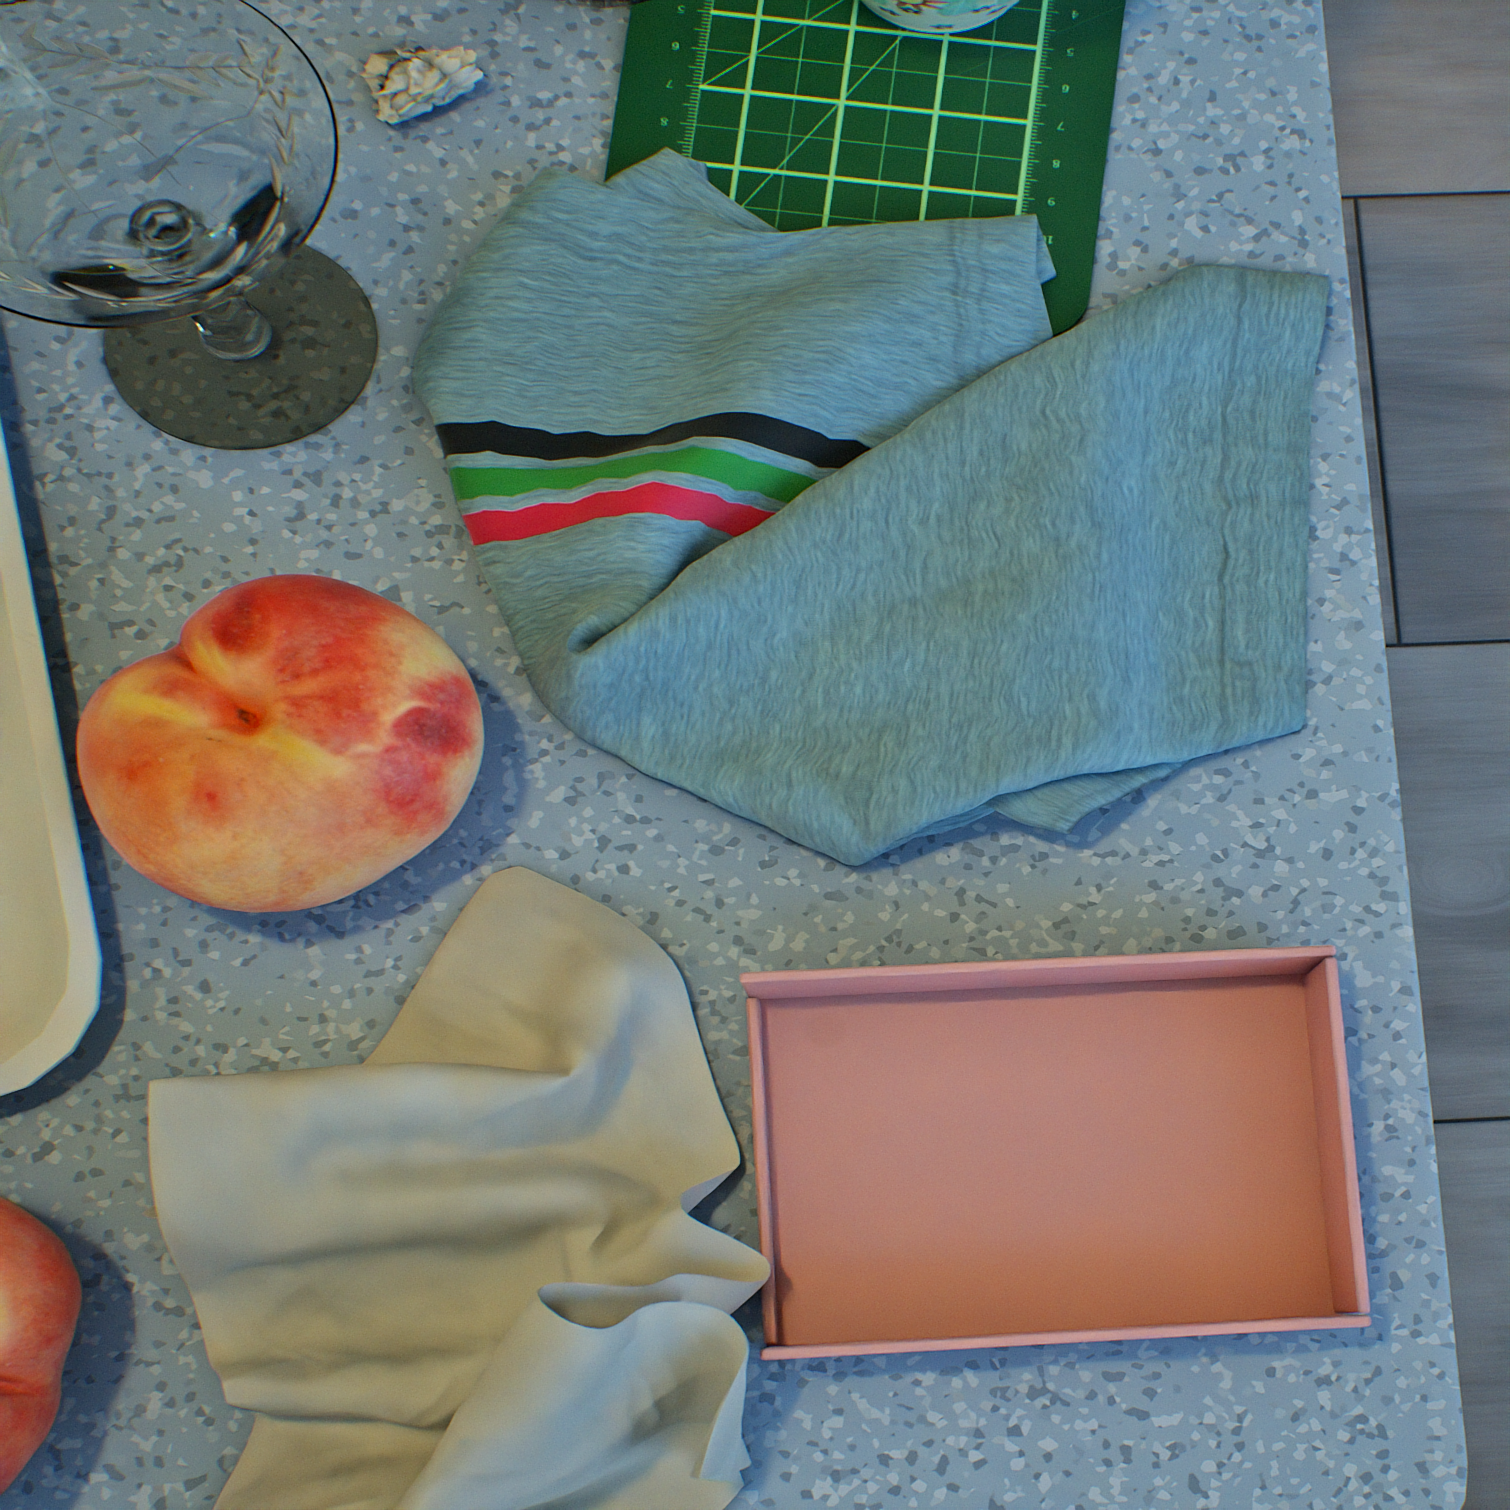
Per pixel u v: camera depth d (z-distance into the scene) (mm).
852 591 705
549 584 705
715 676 698
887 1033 704
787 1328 688
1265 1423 694
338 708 637
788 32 757
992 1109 702
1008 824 720
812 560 702
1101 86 759
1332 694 732
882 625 703
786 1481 685
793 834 702
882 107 754
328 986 703
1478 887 1488
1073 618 704
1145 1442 692
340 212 743
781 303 725
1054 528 712
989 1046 705
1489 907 1486
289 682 637
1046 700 696
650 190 739
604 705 696
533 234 726
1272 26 768
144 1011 699
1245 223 756
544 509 707
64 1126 693
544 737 718
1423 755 1501
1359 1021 715
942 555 711
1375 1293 702
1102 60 760
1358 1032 715
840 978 669
